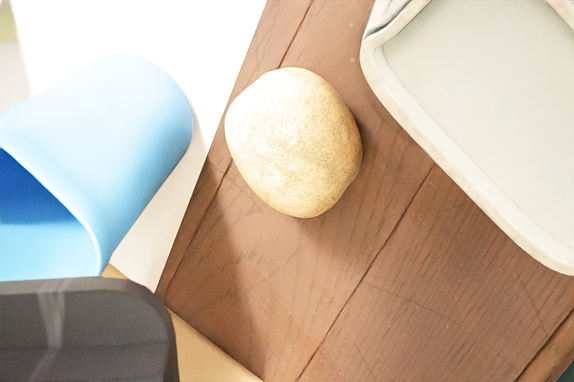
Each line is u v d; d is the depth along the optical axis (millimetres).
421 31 319
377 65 321
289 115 384
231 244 467
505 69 316
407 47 323
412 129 325
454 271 437
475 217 423
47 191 433
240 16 417
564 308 428
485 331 445
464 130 329
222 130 443
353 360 474
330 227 447
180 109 429
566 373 1114
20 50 458
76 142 374
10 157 423
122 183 379
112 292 121
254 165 387
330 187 391
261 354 489
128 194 381
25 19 450
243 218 459
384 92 322
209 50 428
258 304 477
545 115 318
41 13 446
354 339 468
